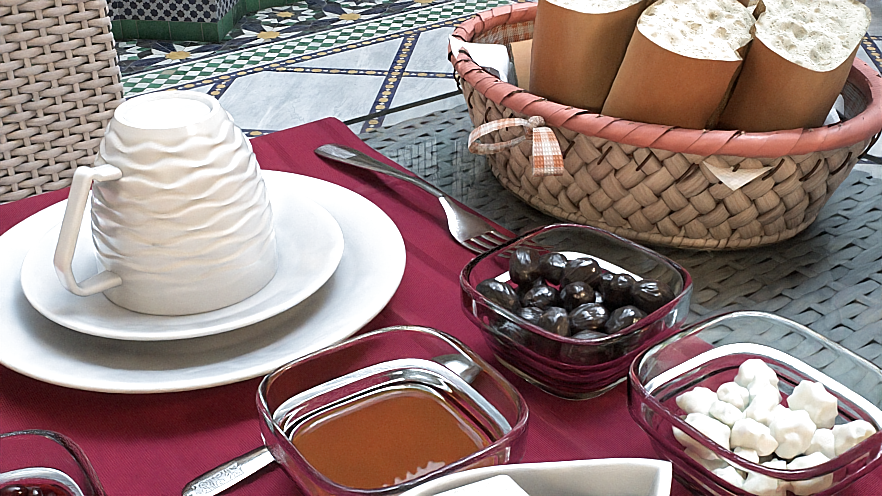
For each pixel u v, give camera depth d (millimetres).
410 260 534
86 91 1086
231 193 454
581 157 528
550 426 419
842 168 513
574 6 537
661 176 512
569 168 538
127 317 458
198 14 3114
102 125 1108
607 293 444
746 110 513
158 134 438
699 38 497
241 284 469
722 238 539
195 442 411
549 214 577
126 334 429
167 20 3135
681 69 488
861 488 388
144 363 440
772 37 495
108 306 467
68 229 435
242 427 419
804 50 490
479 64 591
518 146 561
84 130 1096
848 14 513
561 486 334
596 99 552
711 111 507
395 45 3126
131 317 458
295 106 2705
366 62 2996
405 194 599
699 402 389
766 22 504
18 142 1063
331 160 638
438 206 586
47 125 1076
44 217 534
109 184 446
